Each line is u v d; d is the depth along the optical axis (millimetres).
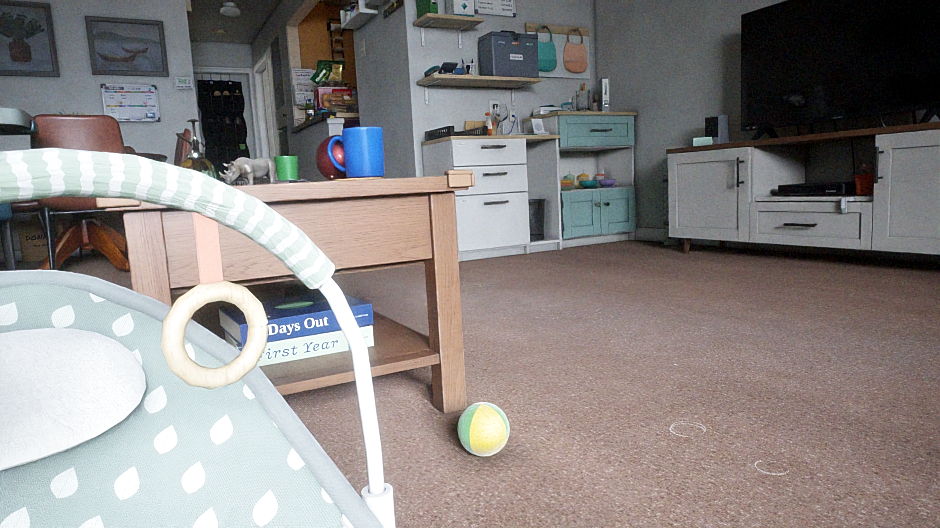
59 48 5104
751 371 1300
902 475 836
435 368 1164
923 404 1075
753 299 2015
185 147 4080
